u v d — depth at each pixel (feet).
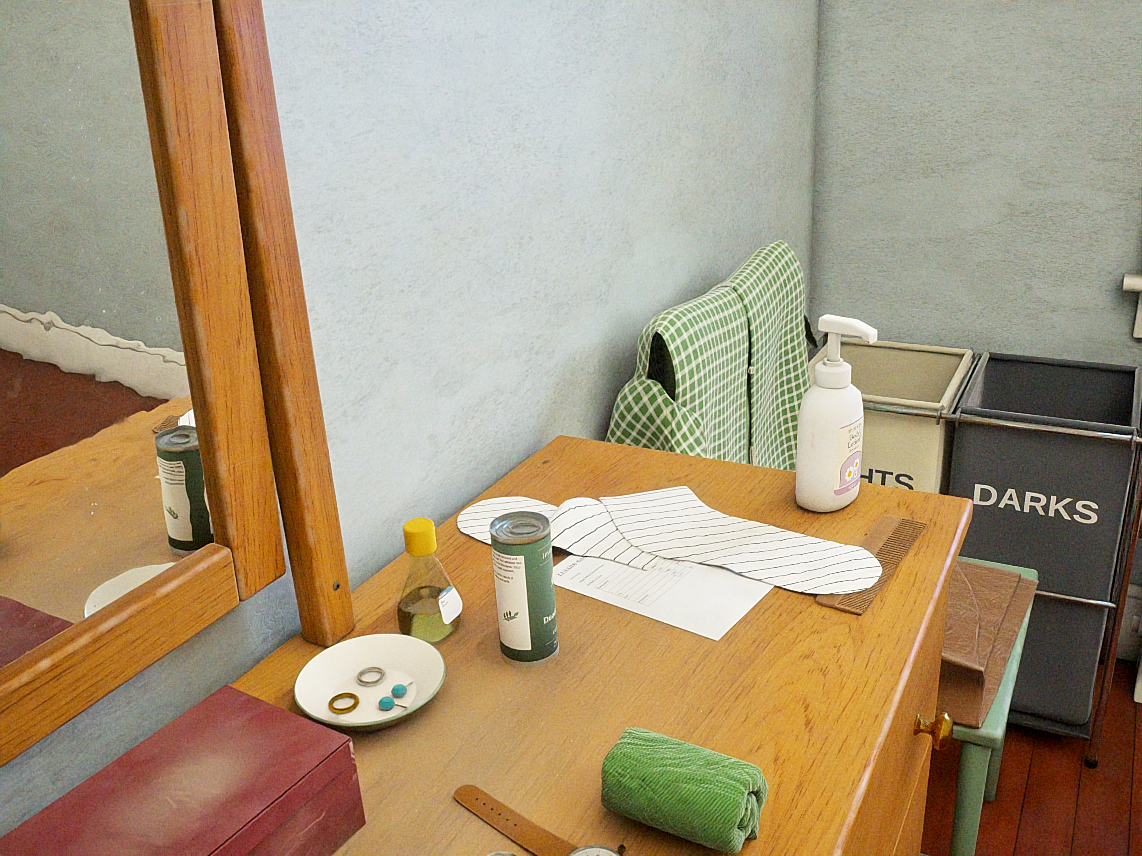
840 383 3.131
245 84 2.176
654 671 2.534
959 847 4.436
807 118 6.522
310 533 2.564
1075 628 5.810
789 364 5.356
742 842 1.920
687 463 3.652
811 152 6.700
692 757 1.970
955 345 6.782
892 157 6.544
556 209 3.850
